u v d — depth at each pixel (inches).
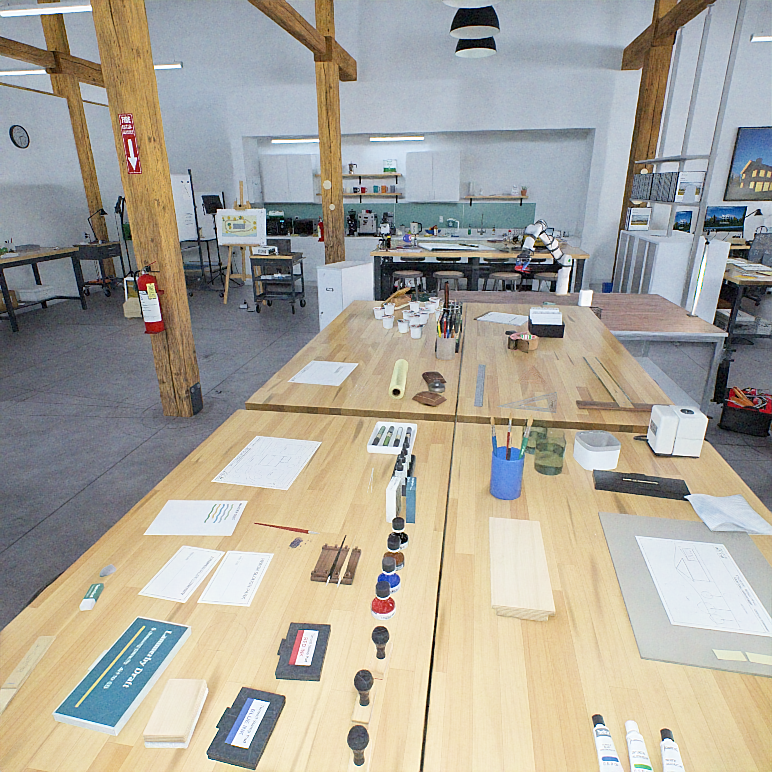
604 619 37.47
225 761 28.25
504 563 41.08
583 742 29.25
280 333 256.36
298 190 363.39
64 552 104.13
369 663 34.20
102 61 130.21
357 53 347.33
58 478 130.59
